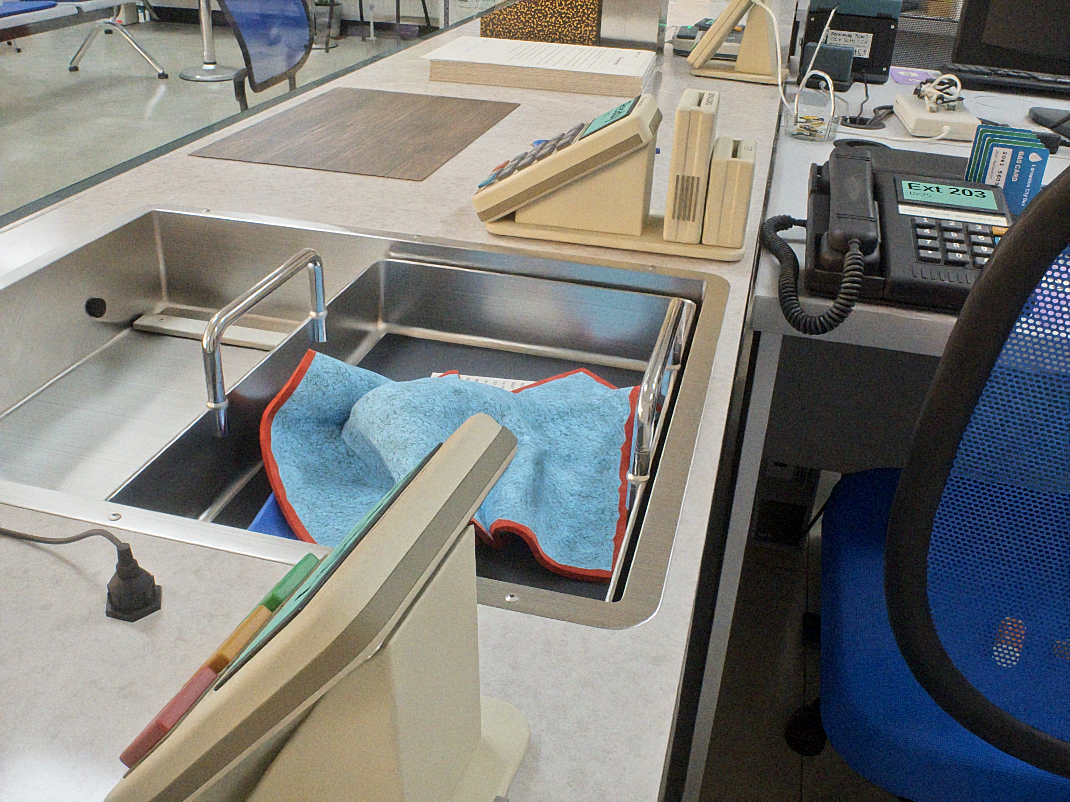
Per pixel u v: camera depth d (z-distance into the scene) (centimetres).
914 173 108.3
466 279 80.2
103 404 73.3
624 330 78.9
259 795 30.5
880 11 158.0
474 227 84.7
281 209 86.8
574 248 81.3
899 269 77.8
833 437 147.0
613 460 65.6
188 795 27.7
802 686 148.8
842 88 155.1
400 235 81.8
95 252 78.6
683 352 68.6
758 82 148.5
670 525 47.9
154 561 43.8
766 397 84.6
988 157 92.3
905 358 138.8
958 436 59.8
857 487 109.8
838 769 135.0
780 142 124.6
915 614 67.9
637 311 77.9
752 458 87.6
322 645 23.0
